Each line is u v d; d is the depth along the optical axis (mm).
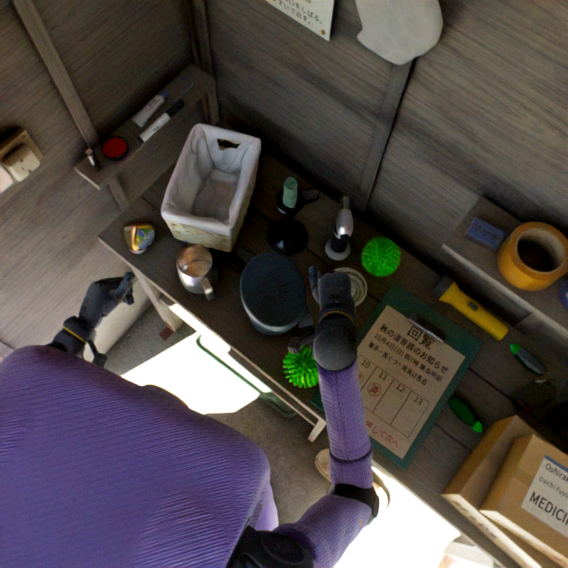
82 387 739
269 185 1352
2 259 1176
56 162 1134
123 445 705
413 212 1201
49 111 1031
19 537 642
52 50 938
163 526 656
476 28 756
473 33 765
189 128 1462
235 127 1445
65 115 1068
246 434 1824
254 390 1850
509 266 911
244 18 1078
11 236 1157
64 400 725
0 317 1298
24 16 855
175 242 1290
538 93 768
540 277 889
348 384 904
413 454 1138
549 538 907
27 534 645
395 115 989
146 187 1465
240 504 696
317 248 1298
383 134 1048
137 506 671
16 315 1355
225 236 1201
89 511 663
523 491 931
